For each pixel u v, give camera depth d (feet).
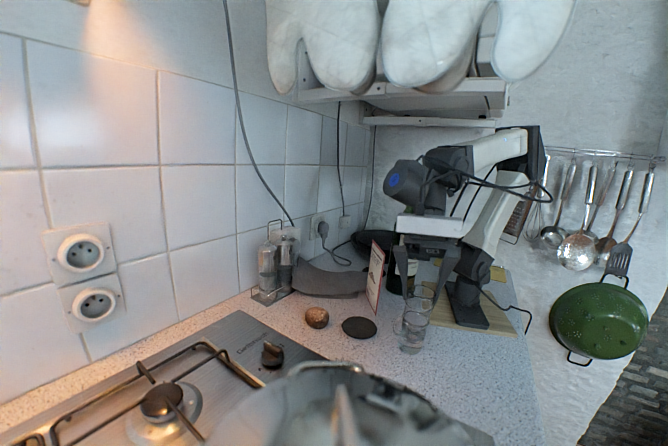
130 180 1.110
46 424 0.734
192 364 1.161
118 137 1.026
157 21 1.053
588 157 2.101
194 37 1.226
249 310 1.694
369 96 1.676
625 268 1.983
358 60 0.850
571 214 2.263
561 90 2.114
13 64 0.676
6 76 0.669
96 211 1.007
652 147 1.810
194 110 1.312
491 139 1.432
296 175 2.203
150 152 1.165
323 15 0.884
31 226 0.812
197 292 1.561
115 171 1.045
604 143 2.004
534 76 2.216
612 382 2.224
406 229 1.120
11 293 0.783
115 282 1.104
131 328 1.219
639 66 1.745
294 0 0.936
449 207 2.963
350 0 0.811
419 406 0.523
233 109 1.527
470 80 1.306
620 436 2.752
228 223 1.684
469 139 2.682
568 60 2.028
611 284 2.127
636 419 2.628
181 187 1.349
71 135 0.873
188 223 1.429
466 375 1.215
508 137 1.471
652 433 2.534
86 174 0.948
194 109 1.310
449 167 1.182
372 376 0.625
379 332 1.565
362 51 0.837
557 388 2.547
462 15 0.651
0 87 0.663
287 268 1.927
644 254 1.958
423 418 0.486
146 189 1.185
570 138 2.163
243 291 1.925
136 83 1.033
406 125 2.800
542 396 2.652
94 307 1.046
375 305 1.747
